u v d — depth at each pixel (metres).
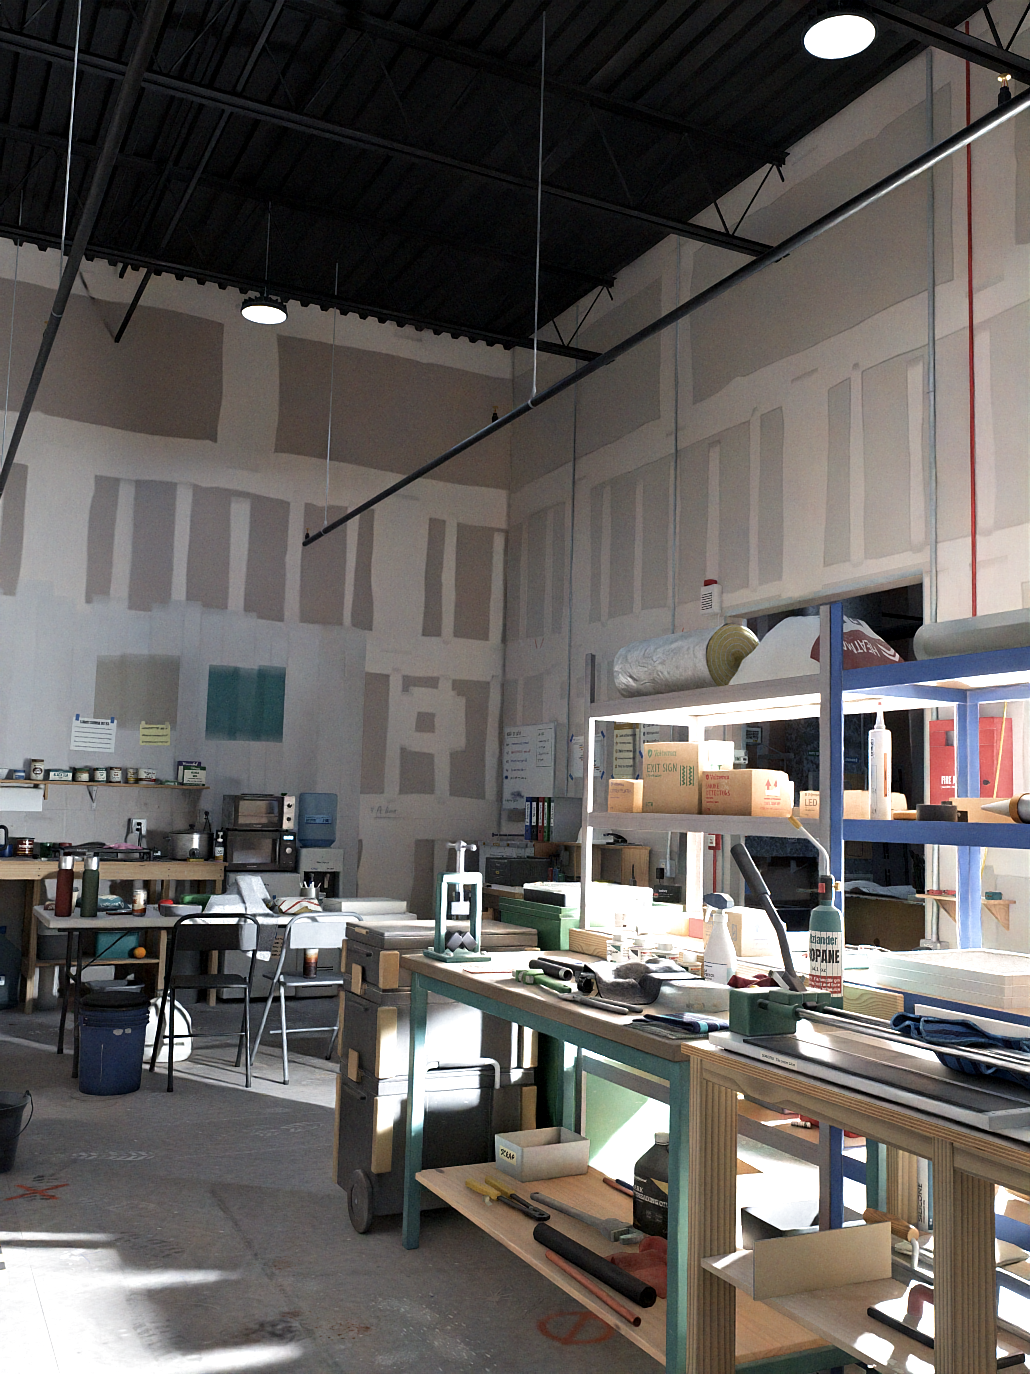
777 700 3.654
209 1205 3.955
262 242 8.139
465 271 8.489
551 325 9.279
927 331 5.746
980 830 2.568
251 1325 3.056
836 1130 2.882
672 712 4.190
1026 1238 2.393
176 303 8.656
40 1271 3.364
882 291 6.042
